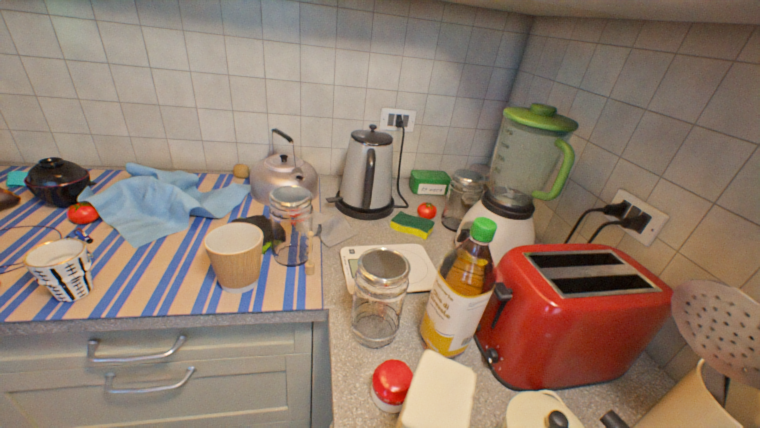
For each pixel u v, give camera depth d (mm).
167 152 1021
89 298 591
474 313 501
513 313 502
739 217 503
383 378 475
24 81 864
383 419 476
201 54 895
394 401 465
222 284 630
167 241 749
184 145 1018
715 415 374
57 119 924
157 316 583
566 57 853
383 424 470
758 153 483
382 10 908
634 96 671
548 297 458
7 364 637
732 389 449
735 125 509
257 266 636
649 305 471
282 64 940
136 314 575
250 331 707
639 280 528
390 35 944
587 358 503
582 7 586
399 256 541
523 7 757
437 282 512
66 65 860
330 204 980
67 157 982
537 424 336
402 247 808
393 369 489
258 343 728
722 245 524
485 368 568
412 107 1068
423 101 1063
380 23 924
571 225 829
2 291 582
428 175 1102
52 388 704
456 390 343
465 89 1064
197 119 983
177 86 928
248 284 640
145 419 817
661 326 506
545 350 478
